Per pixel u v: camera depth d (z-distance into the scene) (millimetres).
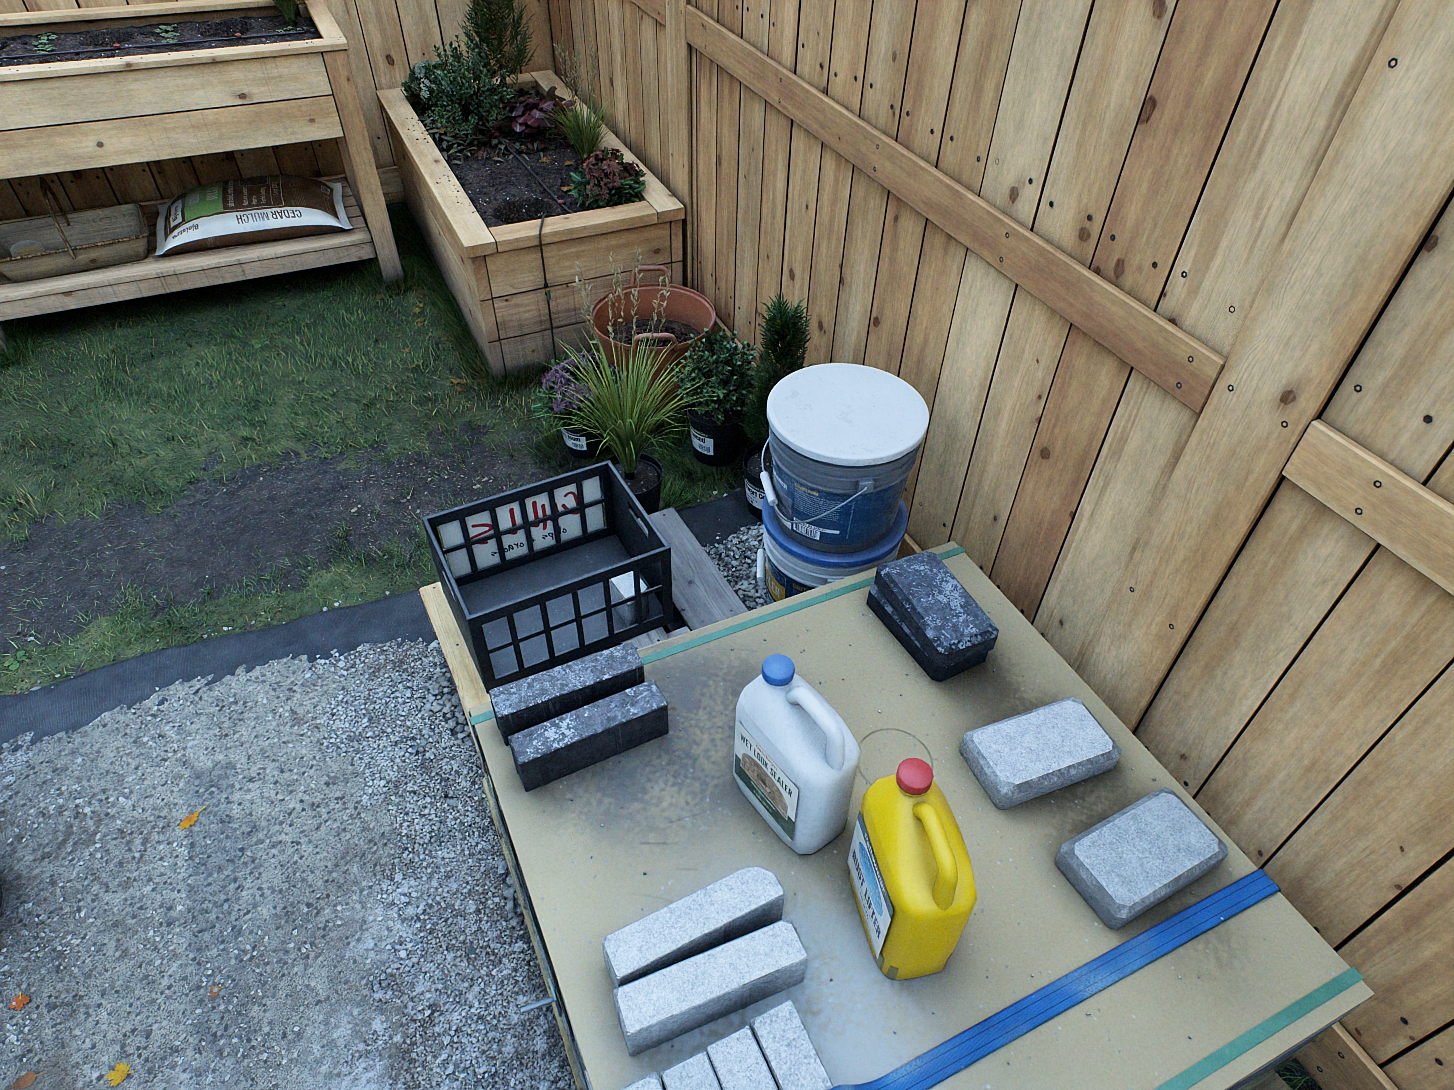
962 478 1941
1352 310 1089
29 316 3136
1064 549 1707
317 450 2672
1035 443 1694
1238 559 1359
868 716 1511
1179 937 1263
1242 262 1216
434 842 1816
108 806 1857
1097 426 1539
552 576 1981
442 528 1842
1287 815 1419
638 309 2912
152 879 1753
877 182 1912
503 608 1639
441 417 2796
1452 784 1168
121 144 2736
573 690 1437
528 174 3075
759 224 2461
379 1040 1562
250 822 1837
